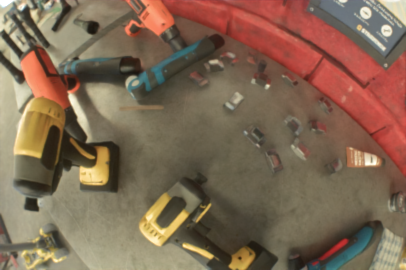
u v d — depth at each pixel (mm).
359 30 204
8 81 1781
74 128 281
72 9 682
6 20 967
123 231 266
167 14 353
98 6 640
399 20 114
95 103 384
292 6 292
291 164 314
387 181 270
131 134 348
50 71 246
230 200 291
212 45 398
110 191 271
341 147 323
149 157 327
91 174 267
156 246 257
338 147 323
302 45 361
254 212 280
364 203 259
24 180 111
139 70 407
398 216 217
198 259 210
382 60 195
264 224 269
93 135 348
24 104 408
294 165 313
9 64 359
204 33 481
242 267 185
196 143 338
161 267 239
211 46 397
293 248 243
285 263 231
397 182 262
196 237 225
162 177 311
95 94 395
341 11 208
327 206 271
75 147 215
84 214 275
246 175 309
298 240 249
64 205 280
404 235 181
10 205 985
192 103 375
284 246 247
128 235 264
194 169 316
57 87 256
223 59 431
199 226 237
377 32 173
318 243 240
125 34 498
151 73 356
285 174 306
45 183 134
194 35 477
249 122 354
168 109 370
